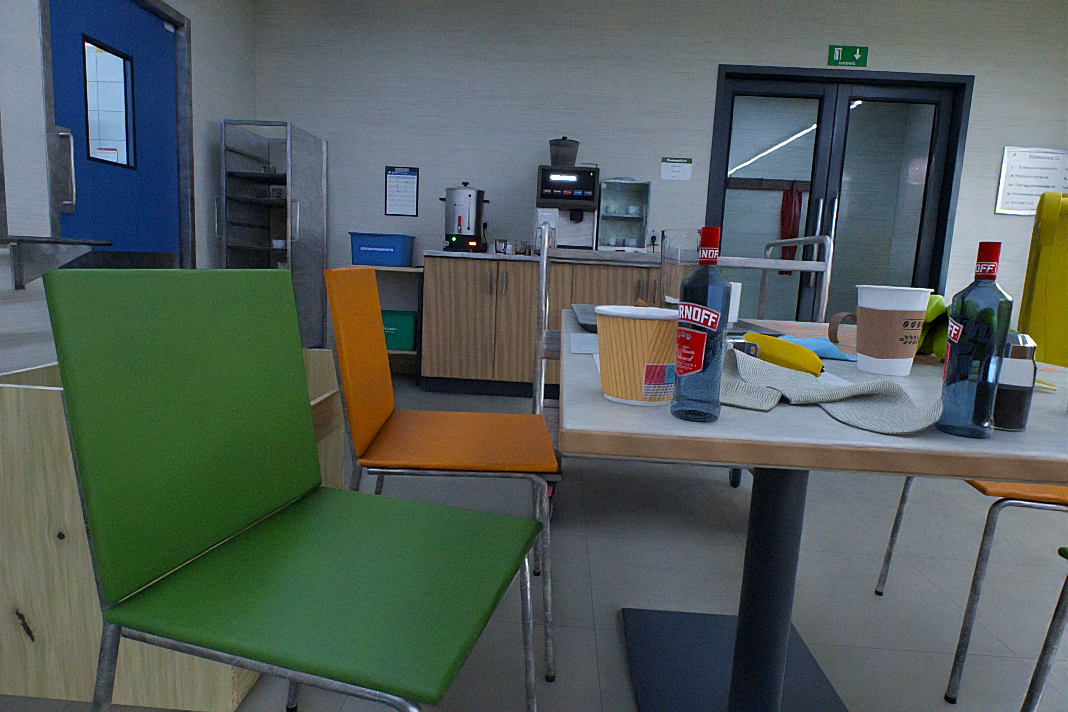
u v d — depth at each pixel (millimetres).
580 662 1321
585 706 1189
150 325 731
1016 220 4119
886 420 513
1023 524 2209
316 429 1460
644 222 3767
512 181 4239
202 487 787
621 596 1596
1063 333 2775
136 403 704
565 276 3698
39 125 2517
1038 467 444
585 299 3711
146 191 3272
